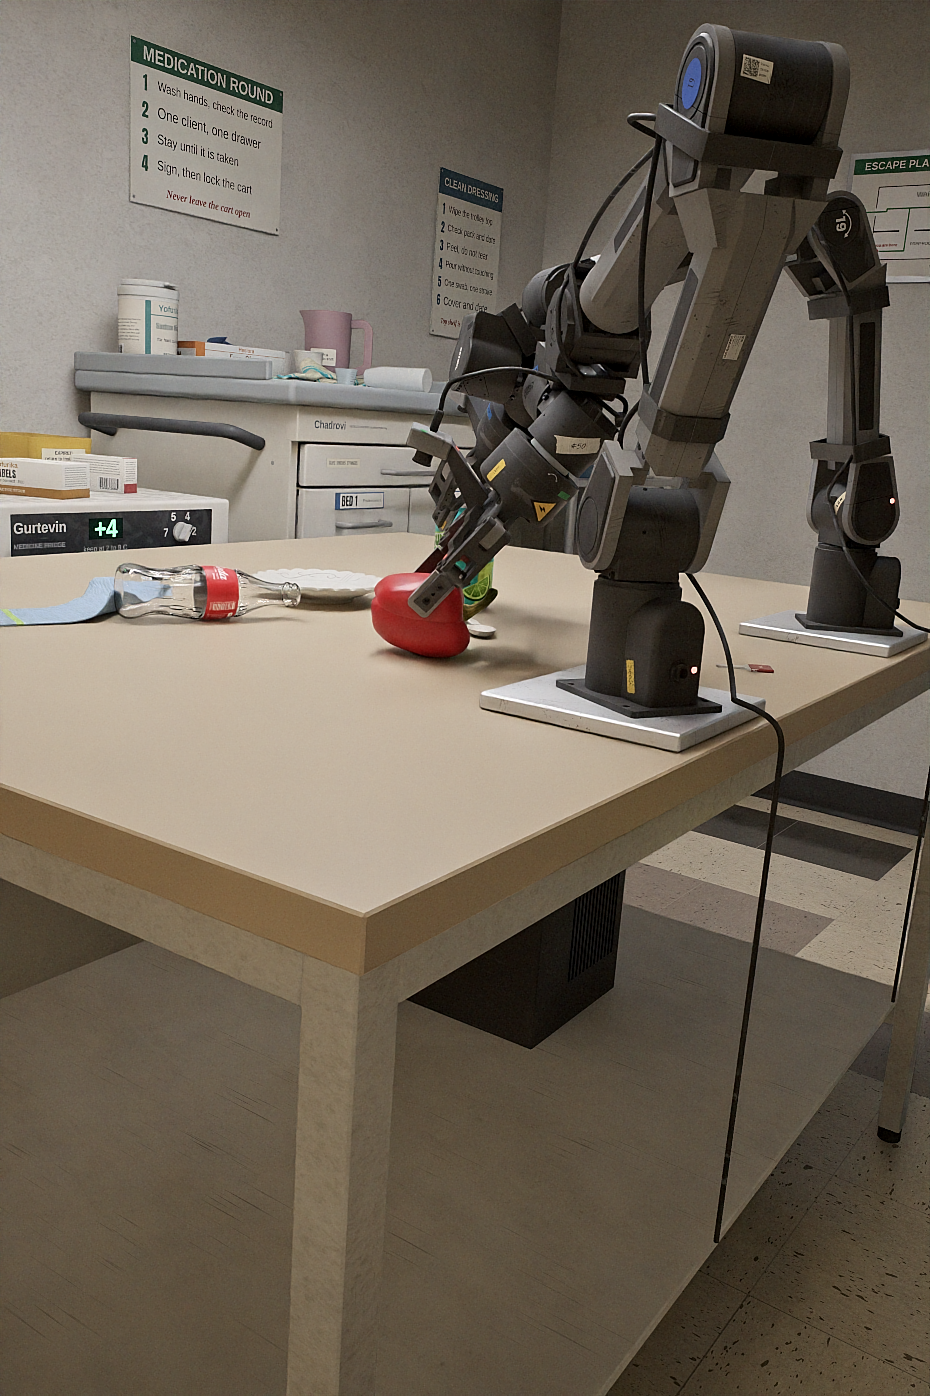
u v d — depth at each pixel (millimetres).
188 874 556
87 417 2192
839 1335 1371
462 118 3140
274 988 550
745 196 675
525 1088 1415
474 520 995
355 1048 528
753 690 994
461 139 3153
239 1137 1282
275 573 1339
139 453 2253
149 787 641
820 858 2942
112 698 824
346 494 2142
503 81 3251
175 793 634
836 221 1135
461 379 980
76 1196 1170
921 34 2878
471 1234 1155
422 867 554
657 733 787
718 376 749
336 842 579
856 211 1139
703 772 791
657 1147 1316
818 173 686
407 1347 1009
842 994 1713
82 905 623
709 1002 1661
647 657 823
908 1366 1332
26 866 645
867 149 2988
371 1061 541
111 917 610
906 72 2910
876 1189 1645
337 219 2836
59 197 2234
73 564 1451
